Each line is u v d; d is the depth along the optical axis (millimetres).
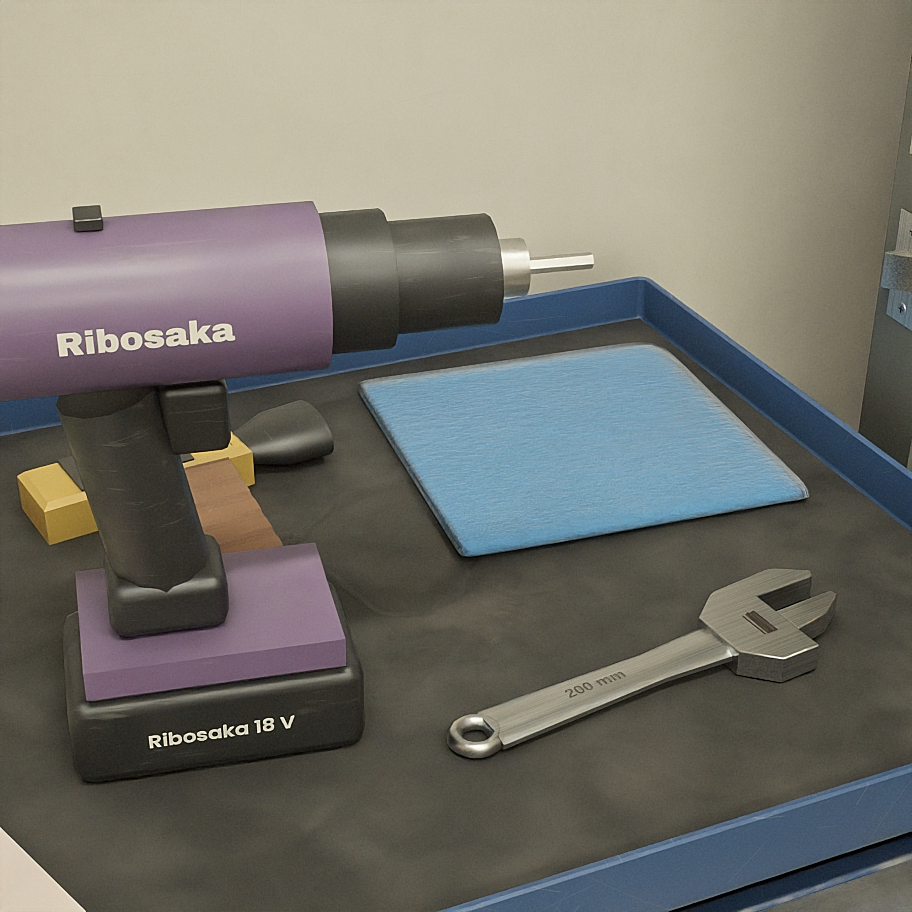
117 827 634
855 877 651
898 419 873
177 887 607
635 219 1041
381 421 907
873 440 898
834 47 1037
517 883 610
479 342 1007
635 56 988
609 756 673
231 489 805
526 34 955
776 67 1028
